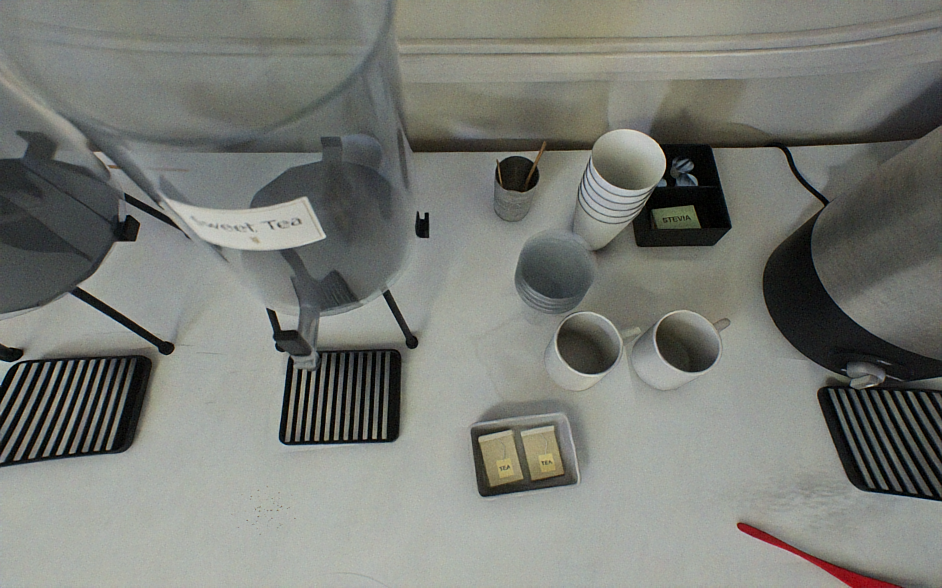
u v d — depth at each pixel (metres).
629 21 0.704
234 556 0.633
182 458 0.675
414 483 0.667
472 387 0.717
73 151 0.861
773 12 0.703
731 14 0.701
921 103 0.885
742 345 0.748
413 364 0.728
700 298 0.776
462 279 0.782
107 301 0.759
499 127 0.889
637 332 0.669
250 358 0.728
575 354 0.731
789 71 0.781
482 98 0.825
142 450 0.679
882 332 0.612
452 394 0.712
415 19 0.692
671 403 0.713
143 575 0.627
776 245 0.813
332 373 0.705
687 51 0.736
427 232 0.605
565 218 0.827
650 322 0.759
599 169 0.713
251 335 0.742
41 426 0.688
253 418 0.696
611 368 0.632
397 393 0.706
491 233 0.814
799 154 0.883
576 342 0.738
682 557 0.640
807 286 0.669
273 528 0.645
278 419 0.696
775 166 0.873
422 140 0.915
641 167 0.690
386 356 0.716
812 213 0.837
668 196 0.815
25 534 0.647
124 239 0.606
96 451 0.674
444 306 0.764
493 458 0.665
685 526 0.653
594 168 0.635
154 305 0.757
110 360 0.718
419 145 0.927
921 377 0.673
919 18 0.731
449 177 0.855
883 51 0.754
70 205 0.620
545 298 0.771
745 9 0.696
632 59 0.737
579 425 0.699
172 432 0.688
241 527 0.645
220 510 0.652
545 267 0.792
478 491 0.642
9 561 0.639
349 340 0.741
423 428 0.694
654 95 0.831
